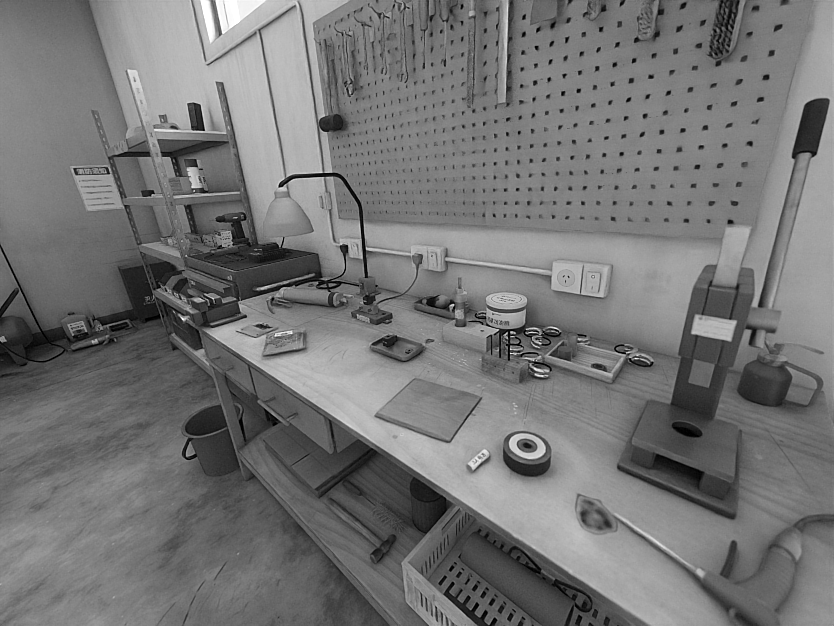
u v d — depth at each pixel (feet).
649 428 1.914
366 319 4.089
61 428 7.110
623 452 1.973
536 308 3.733
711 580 1.335
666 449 1.768
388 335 3.477
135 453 6.299
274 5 5.068
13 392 8.562
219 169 7.958
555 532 1.609
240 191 7.280
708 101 2.360
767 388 2.295
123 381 8.749
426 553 3.306
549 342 3.362
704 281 1.661
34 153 10.373
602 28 2.669
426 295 4.769
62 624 3.839
